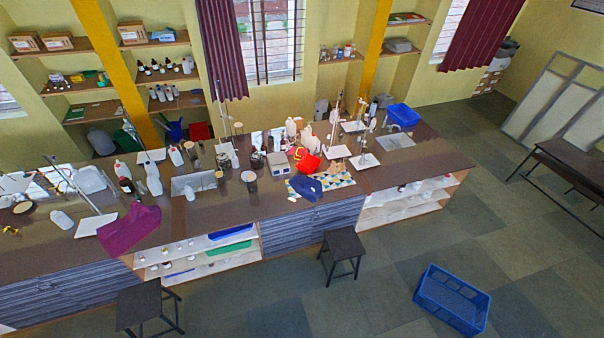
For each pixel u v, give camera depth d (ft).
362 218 10.374
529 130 15.027
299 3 11.995
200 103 13.554
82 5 9.427
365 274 9.930
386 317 8.905
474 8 13.947
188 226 7.819
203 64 12.075
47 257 7.052
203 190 8.813
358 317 8.883
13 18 10.419
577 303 9.393
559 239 11.212
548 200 12.719
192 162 9.752
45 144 12.395
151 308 7.068
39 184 8.832
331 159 10.048
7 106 11.434
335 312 8.975
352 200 9.027
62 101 12.530
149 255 8.151
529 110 14.872
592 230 11.013
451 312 8.296
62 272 6.979
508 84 19.540
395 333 8.577
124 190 8.458
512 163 14.534
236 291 9.384
